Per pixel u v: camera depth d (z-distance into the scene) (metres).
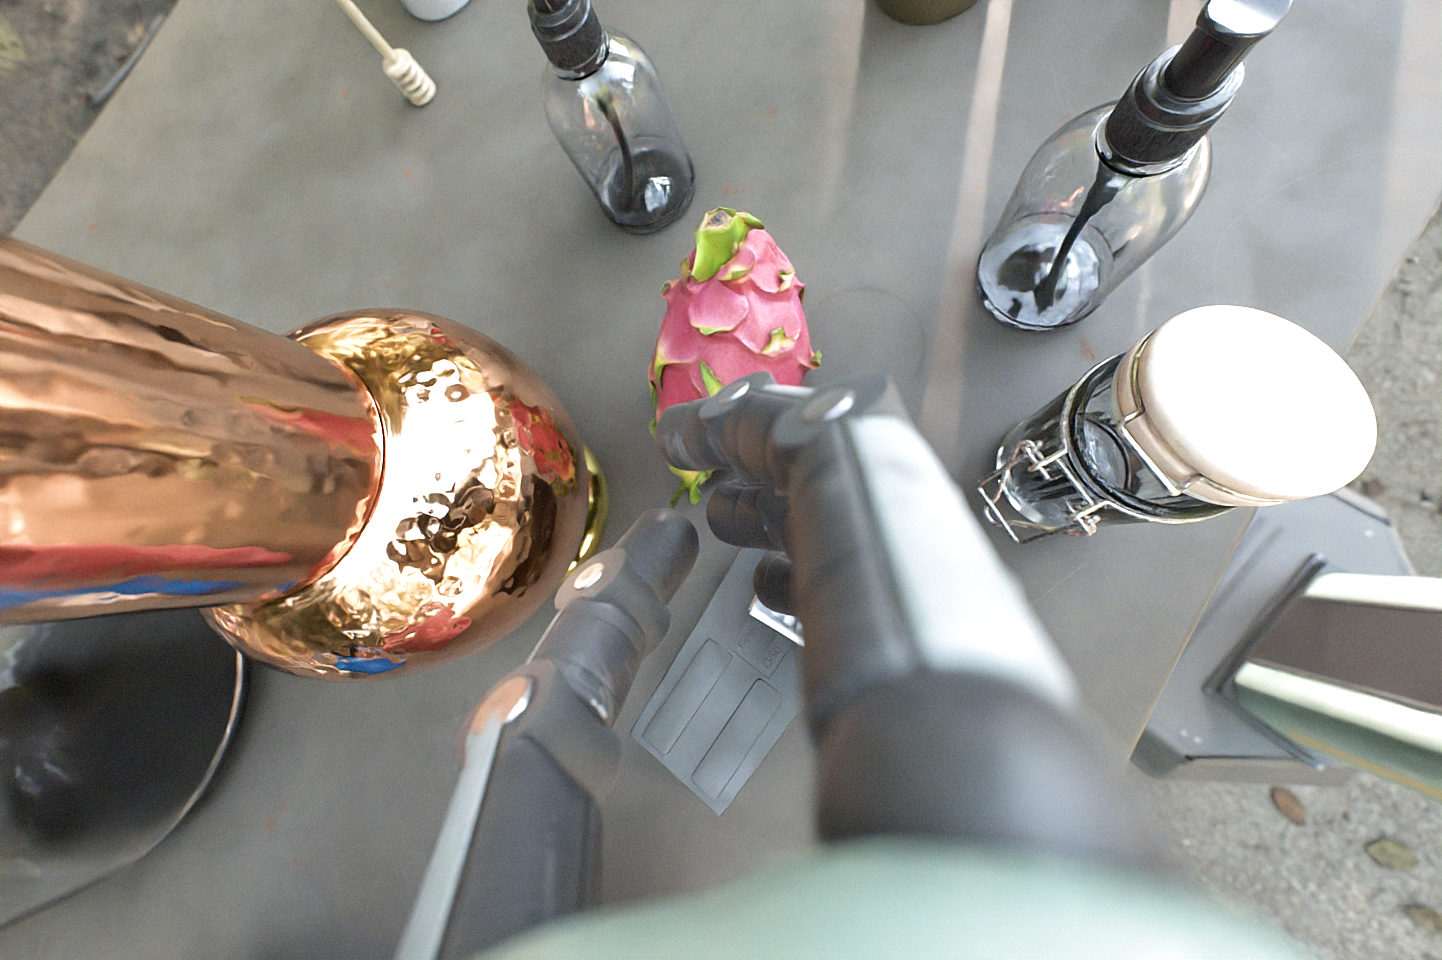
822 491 0.057
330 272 0.382
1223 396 0.149
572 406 0.323
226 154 0.424
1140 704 0.240
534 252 0.350
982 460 0.271
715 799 0.207
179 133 0.438
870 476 0.055
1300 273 0.259
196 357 0.121
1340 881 0.937
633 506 0.304
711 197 0.331
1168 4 0.296
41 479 0.098
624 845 0.272
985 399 0.277
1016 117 0.301
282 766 0.318
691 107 0.346
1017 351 0.278
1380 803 0.944
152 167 0.437
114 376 0.106
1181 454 0.147
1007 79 0.306
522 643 0.302
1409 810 0.937
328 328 0.188
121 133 0.450
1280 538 0.818
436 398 0.177
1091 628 0.248
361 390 0.167
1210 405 0.147
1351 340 0.251
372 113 0.402
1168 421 0.147
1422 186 0.257
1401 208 0.257
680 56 0.355
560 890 0.069
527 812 0.076
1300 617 0.763
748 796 0.264
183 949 0.309
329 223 0.391
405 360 0.180
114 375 0.106
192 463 0.117
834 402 0.075
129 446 0.107
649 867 0.268
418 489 0.167
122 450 0.107
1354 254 0.256
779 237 0.317
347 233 0.386
